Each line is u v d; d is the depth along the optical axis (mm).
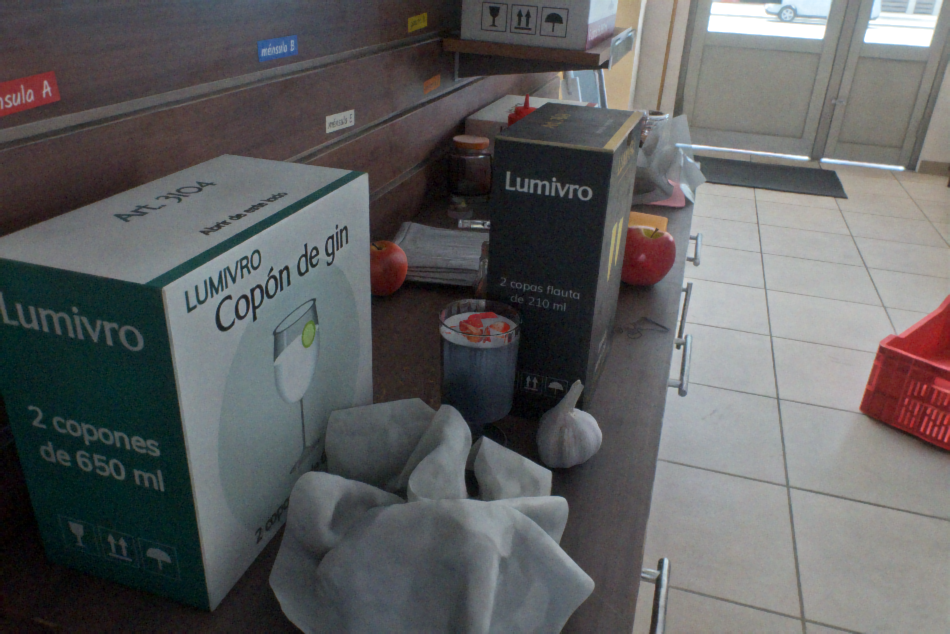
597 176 576
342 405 615
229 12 661
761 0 4323
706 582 1430
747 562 1483
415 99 1120
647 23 4551
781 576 1453
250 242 444
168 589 478
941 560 1512
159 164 607
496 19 1151
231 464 466
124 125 563
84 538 482
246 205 501
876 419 1978
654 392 740
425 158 1205
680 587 1416
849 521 1607
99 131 541
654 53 4608
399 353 789
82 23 511
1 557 508
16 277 404
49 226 449
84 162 532
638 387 748
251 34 698
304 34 788
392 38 1004
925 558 1515
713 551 1507
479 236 1037
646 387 748
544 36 1140
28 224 496
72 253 412
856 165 4554
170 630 461
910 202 3869
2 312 418
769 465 1775
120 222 460
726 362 2225
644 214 1227
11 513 522
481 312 635
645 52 4621
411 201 1175
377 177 1033
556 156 580
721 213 3555
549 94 2071
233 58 678
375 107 988
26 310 412
